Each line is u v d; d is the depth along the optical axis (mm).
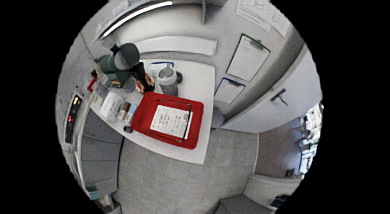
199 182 804
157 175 821
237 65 391
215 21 197
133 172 773
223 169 891
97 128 444
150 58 495
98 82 242
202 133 280
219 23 201
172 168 897
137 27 231
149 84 297
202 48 341
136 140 252
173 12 173
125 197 413
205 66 456
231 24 182
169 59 485
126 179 668
